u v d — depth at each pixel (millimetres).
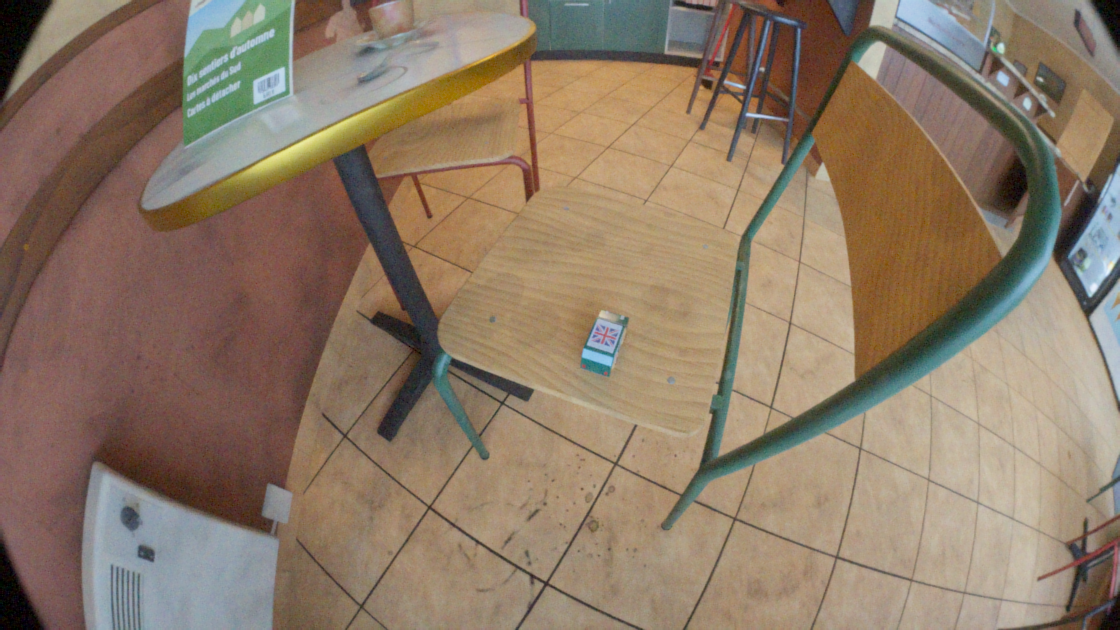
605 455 812
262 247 632
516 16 434
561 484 774
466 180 1445
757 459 280
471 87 281
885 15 775
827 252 1204
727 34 2171
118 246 257
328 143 220
